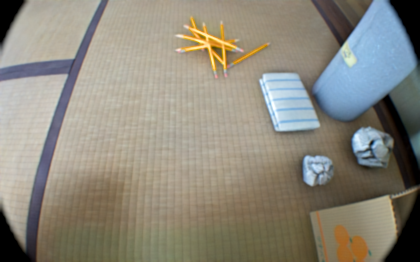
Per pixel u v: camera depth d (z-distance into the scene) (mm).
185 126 437
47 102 446
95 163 385
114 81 485
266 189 381
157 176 381
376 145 362
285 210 364
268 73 498
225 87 496
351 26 686
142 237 328
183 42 567
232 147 419
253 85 505
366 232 223
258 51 568
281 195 377
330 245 294
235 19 638
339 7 751
